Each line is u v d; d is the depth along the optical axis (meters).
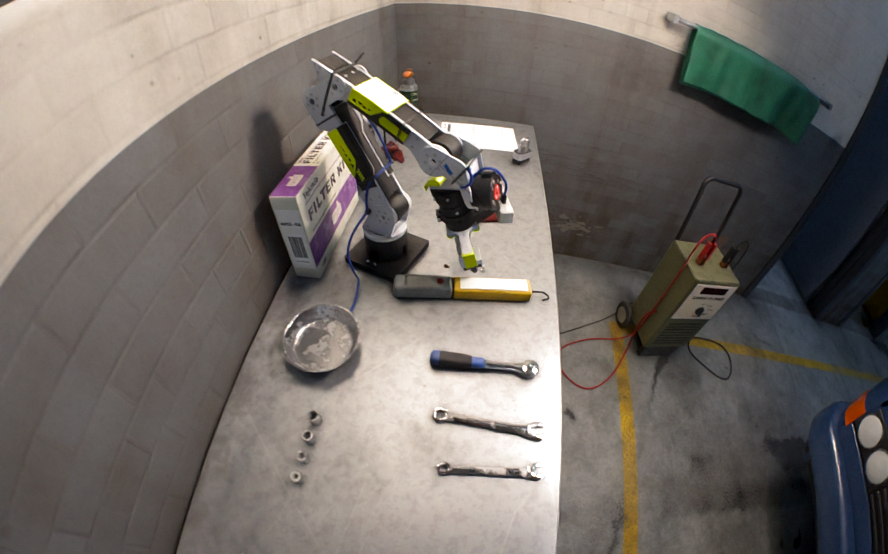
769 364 1.642
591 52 1.106
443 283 0.712
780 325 1.823
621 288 1.960
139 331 0.383
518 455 0.552
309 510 0.499
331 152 0.688
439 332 0.687
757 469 1.284
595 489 1.326
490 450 0.558
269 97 0.557
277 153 0.645
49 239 0.223
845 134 0.794
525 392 0.616
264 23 0.452
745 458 1.328
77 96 0.199
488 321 0.702
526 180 1.001
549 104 1.364
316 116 0.547
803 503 1.120
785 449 1.319
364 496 0.515
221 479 0.517
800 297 2.001
